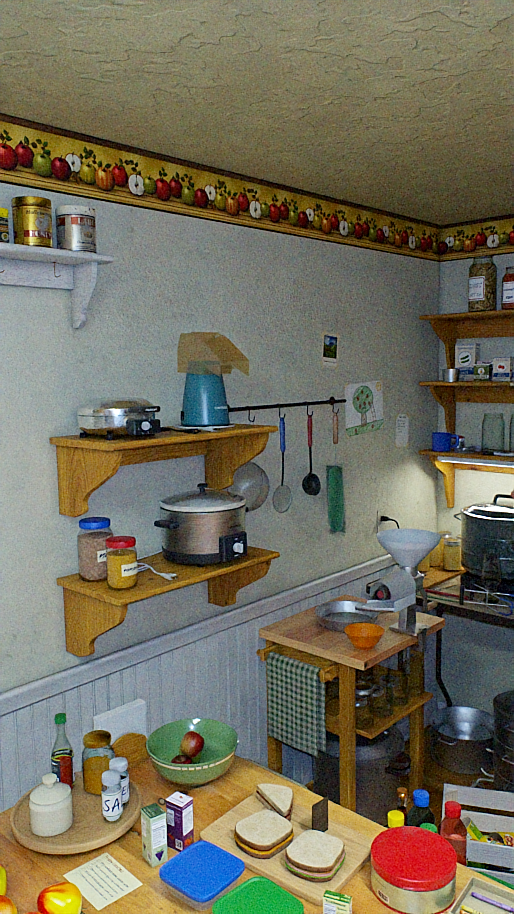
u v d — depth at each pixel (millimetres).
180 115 1891
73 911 1371
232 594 2430
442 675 3720
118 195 2140
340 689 2451
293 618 2760
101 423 1910
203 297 2411
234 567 2169
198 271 2388
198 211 2370
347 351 3013
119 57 1531
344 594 3101
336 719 2490
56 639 2086
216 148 2183
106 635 2213
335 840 1562
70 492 2013
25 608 2007
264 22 1387
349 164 2384
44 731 2070
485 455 3198
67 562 2096
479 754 3144
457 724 3404
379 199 2900
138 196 2193
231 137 2080
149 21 1374
